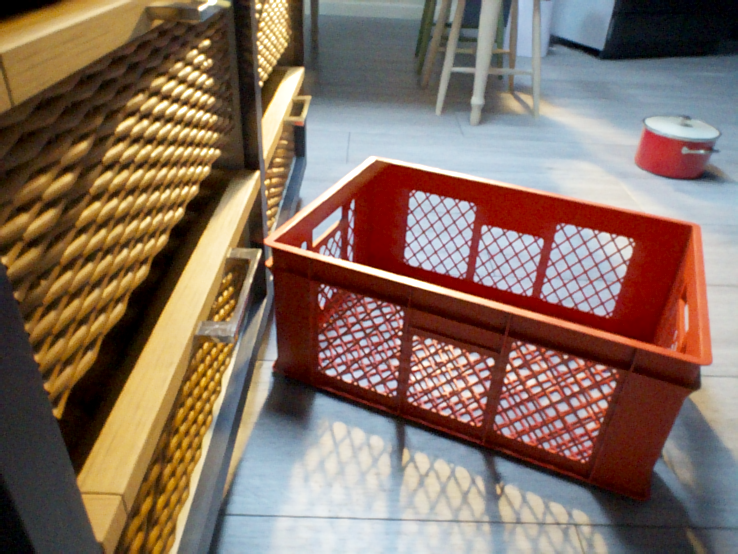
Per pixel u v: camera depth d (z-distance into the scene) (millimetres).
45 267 321
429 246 1391
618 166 1899
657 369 708
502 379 810
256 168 843
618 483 814
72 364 356
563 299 1143
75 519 317
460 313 785
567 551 742
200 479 652
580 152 1993
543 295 1156
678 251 1010
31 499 272
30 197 303
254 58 769
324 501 787
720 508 807
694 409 969
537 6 2114
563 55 3354
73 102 350
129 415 437
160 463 523
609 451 794
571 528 770
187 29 566
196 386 644
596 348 728
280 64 1394
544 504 799
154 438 439
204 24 608
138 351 801
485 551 736
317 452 856
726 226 1562
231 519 757
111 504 373
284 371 980
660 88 2811
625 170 1872
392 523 764
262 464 833
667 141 1785
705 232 1526
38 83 264
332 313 1136
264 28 970
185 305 557
